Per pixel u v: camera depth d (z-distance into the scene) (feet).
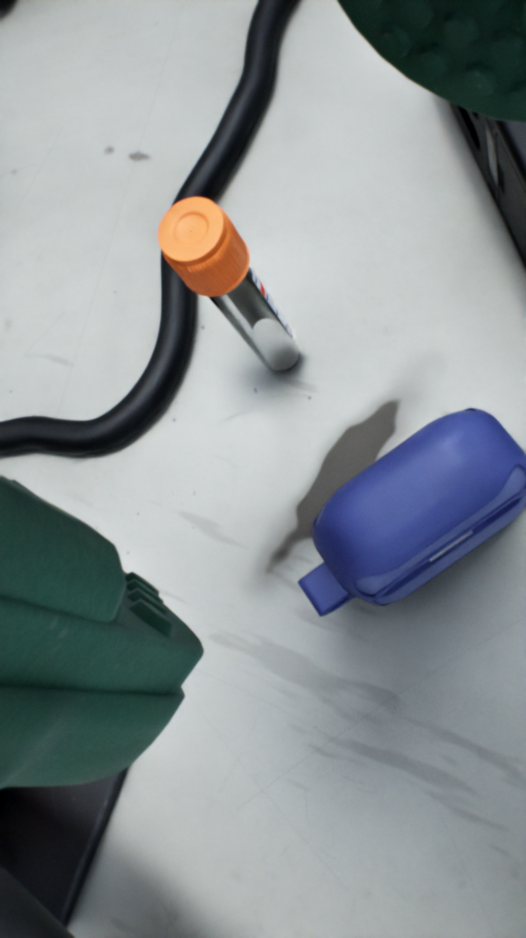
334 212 0.854
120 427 0.830
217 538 0.805
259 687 0.757
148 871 0.746
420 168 0.837
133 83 0.975
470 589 0.723
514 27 0.197
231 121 0.877
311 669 0.747
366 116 0.870
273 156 0.892
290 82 0.909
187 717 0.770
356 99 0.879
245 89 0.881
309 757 0.729
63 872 0.749
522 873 0.659
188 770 0.758
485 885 0.664
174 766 0.763
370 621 0.742
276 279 0.855
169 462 0.840
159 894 0.739
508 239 0.791
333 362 0.813
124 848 0.758
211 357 0.855
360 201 0.848
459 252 0.802
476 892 0.665
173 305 0.842
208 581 0.797
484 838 0.673
